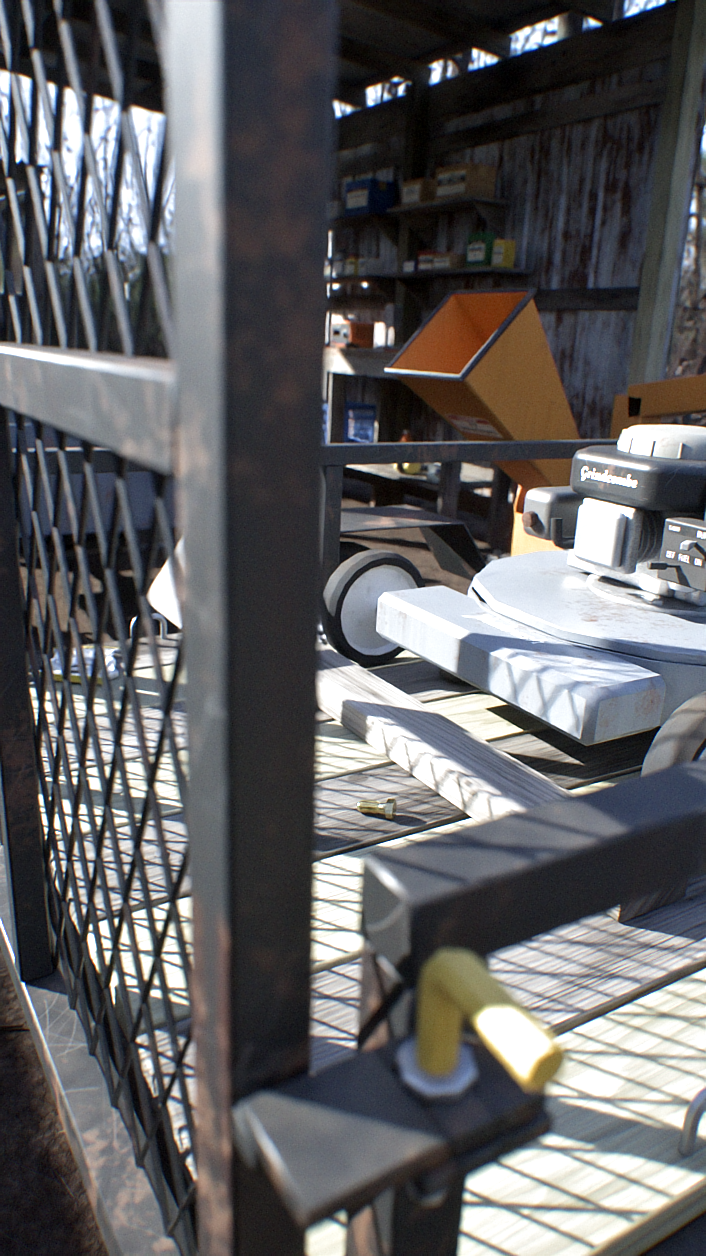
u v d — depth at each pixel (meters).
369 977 0.335
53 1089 0.610
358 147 5.325
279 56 0.206
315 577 0.249
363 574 1.360
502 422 2.536
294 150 0.213
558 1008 0.697
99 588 3.392
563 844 0.339
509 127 4.214
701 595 1.174
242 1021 0.280
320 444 0.239
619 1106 0.608
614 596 1.212
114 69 0.330
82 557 0.464
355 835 0.927
